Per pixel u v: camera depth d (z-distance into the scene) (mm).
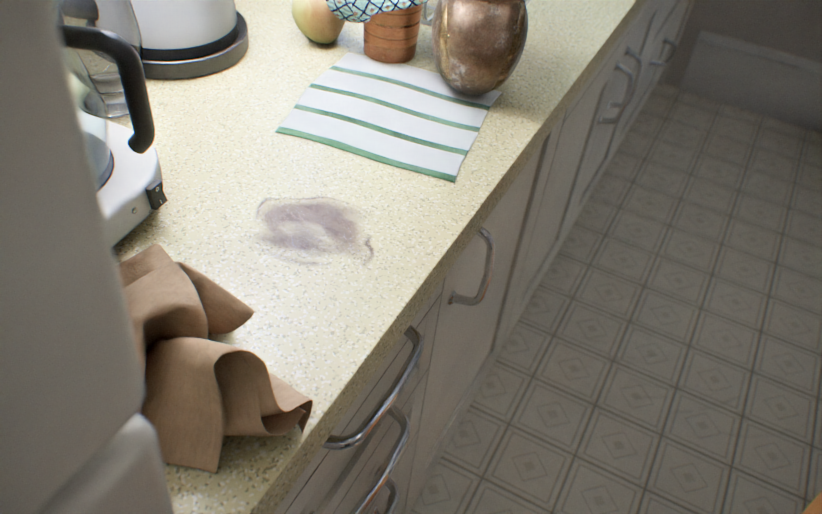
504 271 1296
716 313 1955
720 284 2040
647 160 2457
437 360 1026
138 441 301
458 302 941
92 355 248
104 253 235
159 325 519
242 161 745
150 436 307
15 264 203
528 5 1082
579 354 1805
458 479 1526
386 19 878
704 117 2694
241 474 494
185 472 491
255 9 992
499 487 1522
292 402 490
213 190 707
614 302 1950
